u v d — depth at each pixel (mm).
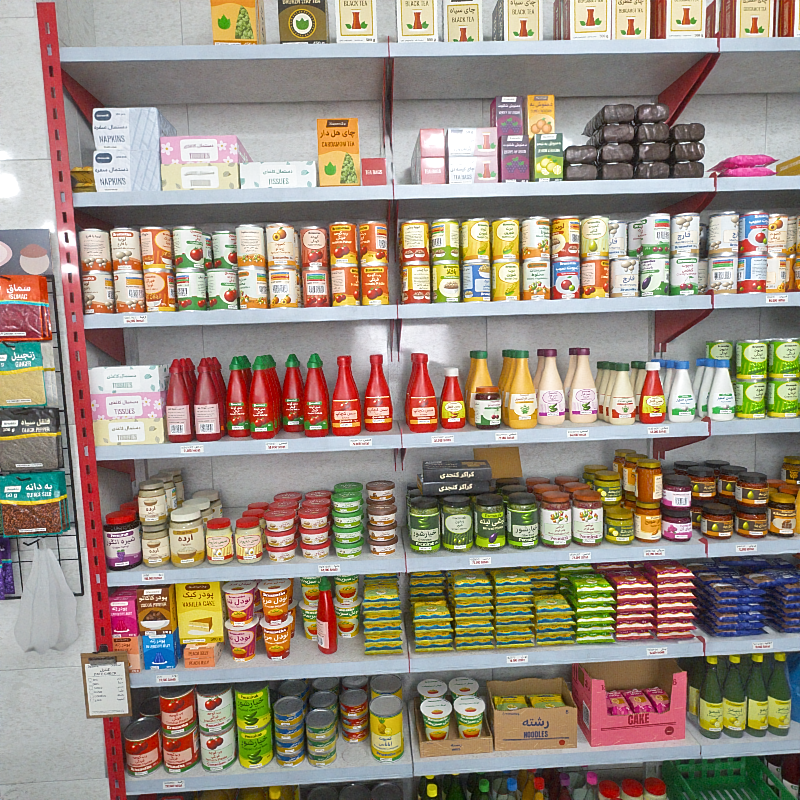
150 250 1527
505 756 1715
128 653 1637
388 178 1810
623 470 1778
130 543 1616
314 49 1483
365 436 1594
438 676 2019
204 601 1670
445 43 1495
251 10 1485
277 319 1544
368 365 1895
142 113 1516
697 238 1592
